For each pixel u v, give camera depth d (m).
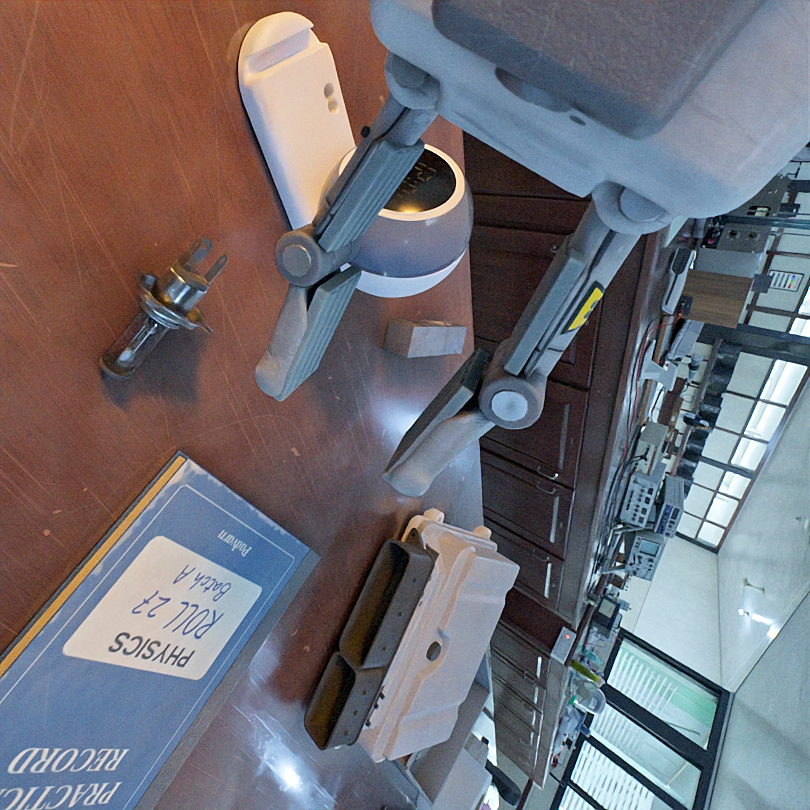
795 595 7.636
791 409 9.160
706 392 10.080
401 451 0.134
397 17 0.075
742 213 1.820
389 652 0.510
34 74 0.191
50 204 0.208
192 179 0.253
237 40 0.250
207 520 0.314
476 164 1.524
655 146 0.068
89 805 0.306
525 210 1.500
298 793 0.567
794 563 7.878
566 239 0.107
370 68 0.327
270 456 0.362
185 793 0.400
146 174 0.235
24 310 0.212
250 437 0.340
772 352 8.816
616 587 3.936
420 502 0.595
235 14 0.246
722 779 5.595
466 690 0.645
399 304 0.435
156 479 0.287
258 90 0.251
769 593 8.666
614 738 9.081
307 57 0.265
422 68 0.082
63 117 0.203
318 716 0.514
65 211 0.213
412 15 0.074
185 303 0.230
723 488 16.783
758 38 0.058
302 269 0.119
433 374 0.524
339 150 0.303
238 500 0.330
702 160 0.066
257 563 0.366
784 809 4.480
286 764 0.523
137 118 0.225
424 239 0.251
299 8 0.273
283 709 0.484
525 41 0.052
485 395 0.111
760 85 0.060
